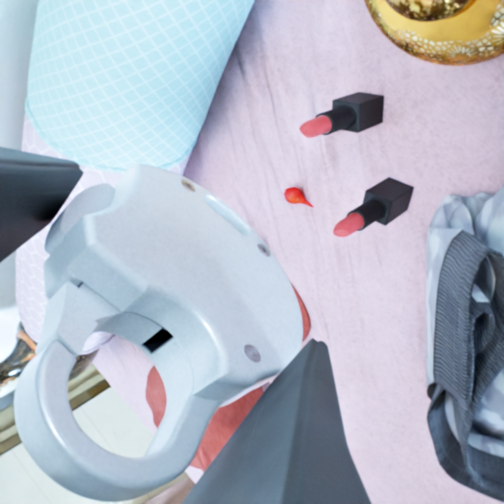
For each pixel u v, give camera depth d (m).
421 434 0.488
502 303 0.317
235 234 0.102
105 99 0.379
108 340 0.748
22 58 0.491
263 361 0.080
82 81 0.371
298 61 0.406
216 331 0.077
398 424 0.503
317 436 0.051
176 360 0.080
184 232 0.089
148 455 0.065
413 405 0.478
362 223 0.352
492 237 0.320
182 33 0.344
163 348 0.081
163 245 0.082
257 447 0.057
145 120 0.399
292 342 0.090
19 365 0.730
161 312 0.078
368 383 0.505
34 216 0.079
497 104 0.321
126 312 0.076
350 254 0.456
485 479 0.366
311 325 0.525
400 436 0.508
